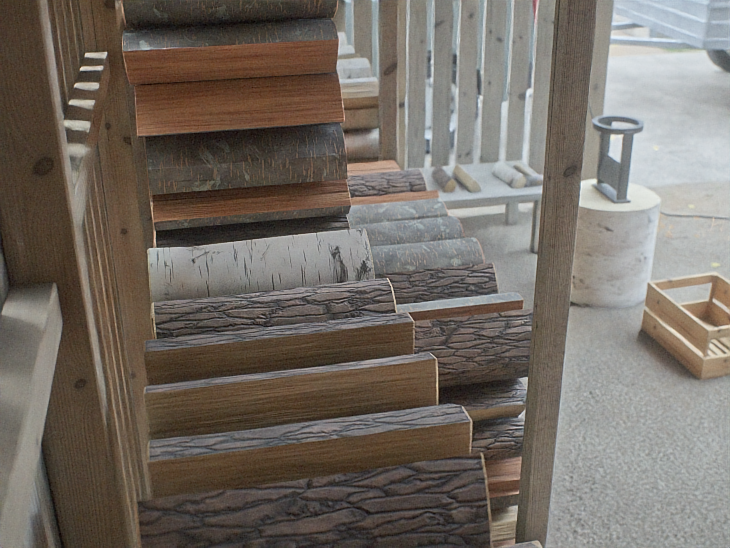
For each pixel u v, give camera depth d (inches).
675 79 281.89
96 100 60.53
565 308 63.92
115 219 80.11
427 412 38.49
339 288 51.07
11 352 30.90
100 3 72.43
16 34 31.72
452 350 67.45
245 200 59.97
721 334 125.19
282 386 40.73
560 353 65.45
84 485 39.95
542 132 179.76
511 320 68.53
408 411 39.11
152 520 32.89
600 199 144.48
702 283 140.32
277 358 44.54
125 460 74.64
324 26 56.24
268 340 44.06
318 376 40.96
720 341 135.57
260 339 43.95
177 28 55.83
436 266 78.92
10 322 32.81
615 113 248.18
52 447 38.84
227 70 56.34
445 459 35.18
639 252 144.41
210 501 33.42
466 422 37.62
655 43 236.79
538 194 160.59
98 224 71.84
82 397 38.14
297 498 33.91
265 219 60.85
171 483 35.97
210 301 49.91
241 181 58.71
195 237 61.14
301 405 41.12
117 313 80.72
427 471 34.95
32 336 31.88
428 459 37.99
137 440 88.35
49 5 54.89
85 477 39.79
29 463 27.19
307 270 54.34
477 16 167.47
